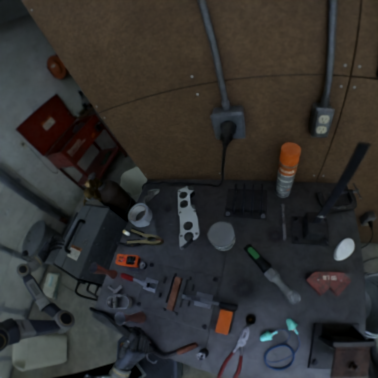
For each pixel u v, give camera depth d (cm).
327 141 49.5
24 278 54.3
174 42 37.5
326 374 26.7
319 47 27.8
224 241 55.2
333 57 26.9
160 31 35.2
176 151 76.8
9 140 147.2
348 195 53.6
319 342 32.5
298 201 61.2
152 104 57.7
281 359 34.3
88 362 110.1
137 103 58.5
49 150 197.5
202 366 39.5
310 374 28.6
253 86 43.3
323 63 30.6
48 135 192.7
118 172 260.3
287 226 57.5
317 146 52.8
